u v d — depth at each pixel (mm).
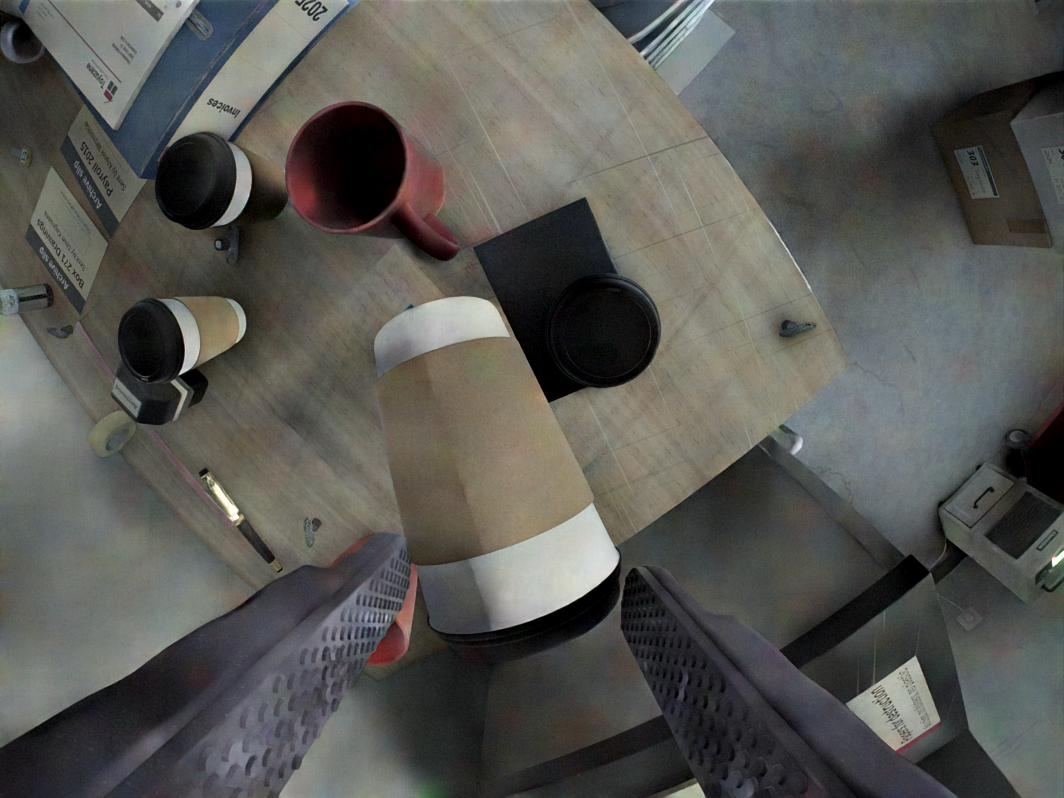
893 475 1258
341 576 80
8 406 282
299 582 72
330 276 325
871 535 283
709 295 331
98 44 184
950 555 1397
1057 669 760
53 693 190
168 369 240
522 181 305
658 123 290
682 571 411
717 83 906
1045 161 603
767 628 290
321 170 249
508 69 278
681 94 919
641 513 392
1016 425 1211
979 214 915
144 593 324
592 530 117
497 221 314
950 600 1269
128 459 381
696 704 66
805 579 300
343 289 328
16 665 178
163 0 180
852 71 871
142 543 356
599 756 286
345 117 220
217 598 397
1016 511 1015
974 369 1137
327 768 349
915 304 1073
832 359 347
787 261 322
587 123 291
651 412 361
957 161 881
